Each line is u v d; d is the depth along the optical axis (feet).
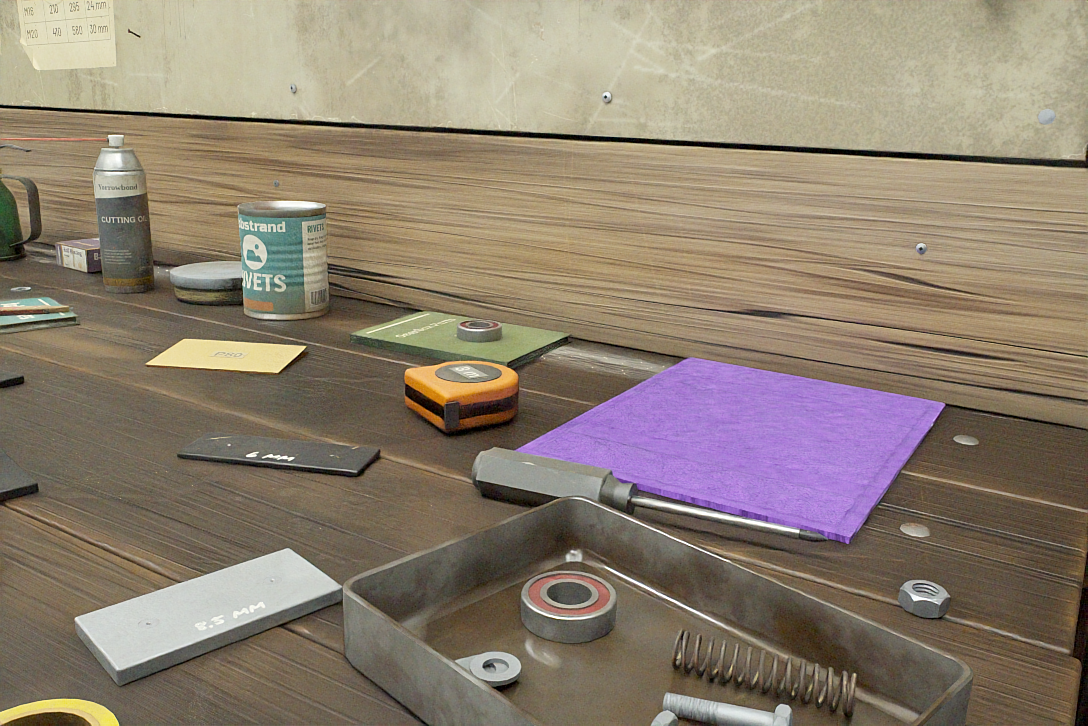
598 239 2.851
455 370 2.208
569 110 2.821
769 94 2.496
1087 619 2.511
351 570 1.504
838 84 2.398
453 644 1.284
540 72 2.846
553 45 2.803
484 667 1.224
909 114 2.325
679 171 2.665
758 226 2.578
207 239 3.803
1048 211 2.200
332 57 3.265
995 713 1.194
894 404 2.364
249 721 1.137
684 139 2.651
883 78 2.339
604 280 2.870
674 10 2.584
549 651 1.274
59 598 1.395
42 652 1.262
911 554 1.609
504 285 3.073
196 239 3.839
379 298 3.376
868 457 2.003
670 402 2.329
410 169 3.175
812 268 2.524
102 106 3.995
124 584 1.439
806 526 1.670
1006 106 2.210
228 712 1.152
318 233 3.108
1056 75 2.143
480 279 3.119
